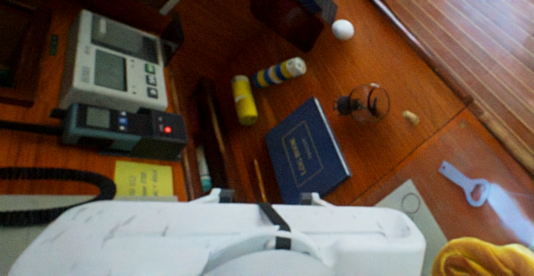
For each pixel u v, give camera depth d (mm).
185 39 794
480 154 491
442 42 1606
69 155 414
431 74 584
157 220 161
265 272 109
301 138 651
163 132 490
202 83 907
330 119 656
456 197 485
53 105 446
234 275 108
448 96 552
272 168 681
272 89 776
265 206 195
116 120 455
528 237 423
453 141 519
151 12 712
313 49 760
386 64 641
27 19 532
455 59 1536
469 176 487
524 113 1297
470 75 1469
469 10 1602
